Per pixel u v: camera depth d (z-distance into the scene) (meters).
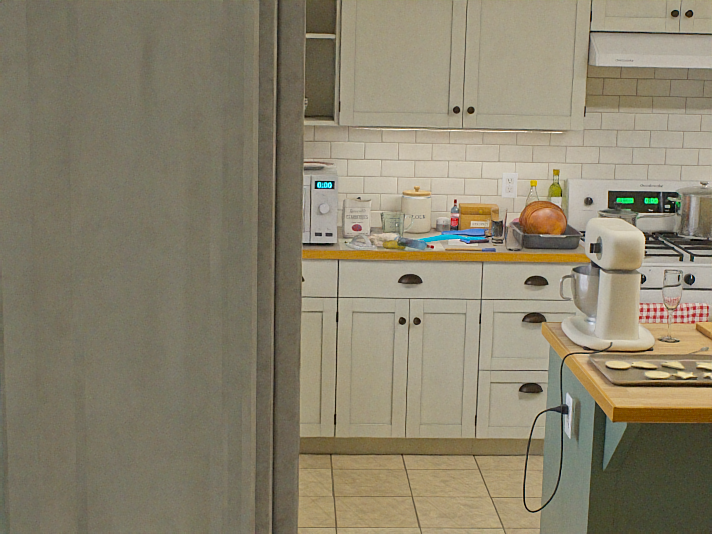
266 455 0.461
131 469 0.446
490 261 5.127
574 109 5.310
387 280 5.142
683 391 3.170
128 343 0.437
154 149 0.426
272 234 0.446
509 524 4.641
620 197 5.635
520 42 5.254
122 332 0.436
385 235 5.303
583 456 3.411
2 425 0.438
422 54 5.245
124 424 0.442
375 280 5.140
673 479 3.348
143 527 0.450
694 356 3.469
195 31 0.420
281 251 0.496
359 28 5.213
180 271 0.434
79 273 0.431
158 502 0.450
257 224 0.443
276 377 0.506
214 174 0.431
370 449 5.370
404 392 5.238
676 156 5.699
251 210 0.432
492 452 5.397
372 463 5.260
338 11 5.208
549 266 5.161
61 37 0.415
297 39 0.480
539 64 5.275
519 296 5.180
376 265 5.128
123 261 0.431
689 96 5.650
